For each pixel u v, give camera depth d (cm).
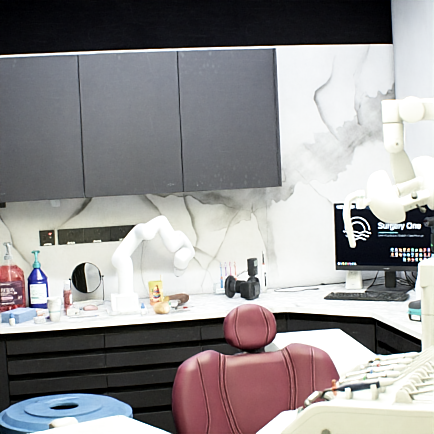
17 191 549.1
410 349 488.2
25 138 547.9
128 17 590.1
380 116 625.2
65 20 582.7
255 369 406.8
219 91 567.8
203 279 609.9
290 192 616.9
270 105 574.4
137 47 592.5
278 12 608.1
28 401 465.7
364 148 624.6
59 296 593.0
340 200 623.8
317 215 621.5
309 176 618.6
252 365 407.0
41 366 534.7
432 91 573.5
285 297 586.1
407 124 611.5
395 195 312.5
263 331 411.0
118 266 558.2
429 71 575.4
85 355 542.3
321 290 604.4
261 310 413.0
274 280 619.0
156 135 562.4
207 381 400.5
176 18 595.9
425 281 336.0
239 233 612.3
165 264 604.5
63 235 590.0
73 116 552.3
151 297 577.6
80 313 562.1
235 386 403.7
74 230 591.1
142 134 560.8
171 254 604.8
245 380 404.9
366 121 623.6
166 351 547.9
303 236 620.7
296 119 614.4
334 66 616.8
